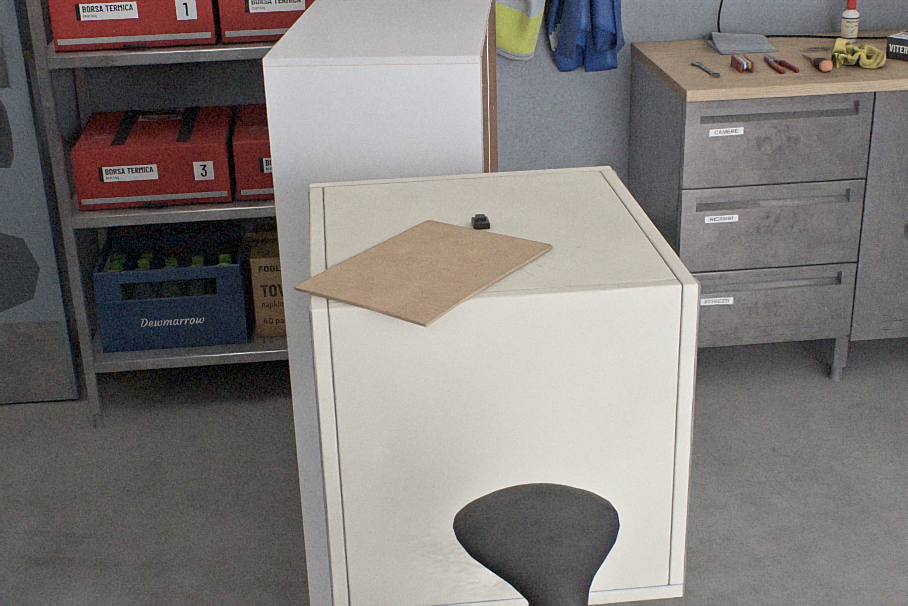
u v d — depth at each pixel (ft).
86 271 12.846
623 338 5.356
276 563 9.671
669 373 5.444
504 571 4.535
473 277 5.395
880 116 10.985
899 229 11.422
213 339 11.722
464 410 5.411
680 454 5.607
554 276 5.417
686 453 5.608
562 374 5.392
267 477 10.839
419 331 5.246
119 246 12.277
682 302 5.325
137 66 12.110
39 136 11.334
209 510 10.386
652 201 12.101
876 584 9.211
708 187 11.080
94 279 11.388
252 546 9.890
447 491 5.557
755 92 10.716
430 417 5.407
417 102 7.376
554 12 12.038
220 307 11.616
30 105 11.109
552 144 12.837
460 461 5.505
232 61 12.185
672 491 5.685
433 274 5.441
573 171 6.777
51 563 9.757
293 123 7.471
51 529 10.194
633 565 5.811
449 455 5.488
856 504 10.189
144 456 11.230
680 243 11.253
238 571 9.589
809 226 11.318
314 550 8.640
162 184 11.052
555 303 5.261
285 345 11.715
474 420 5.434
